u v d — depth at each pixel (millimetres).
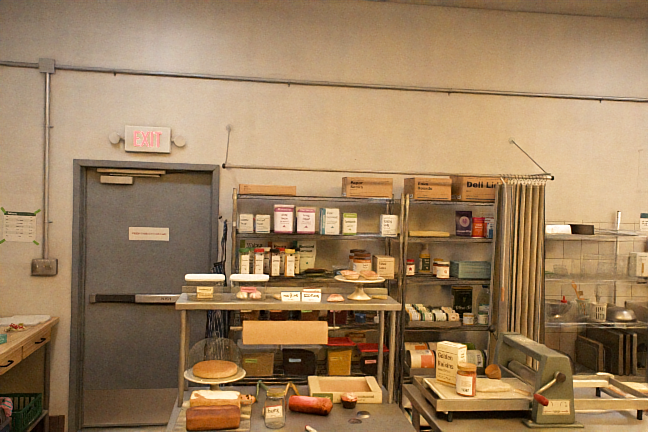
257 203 4597
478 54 4784
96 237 4550
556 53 4871
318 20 4604
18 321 4129
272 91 4578
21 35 4326
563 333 4977
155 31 4446
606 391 2847
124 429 4583
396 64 4699
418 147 4750
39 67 4312
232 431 2321
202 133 4521
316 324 2643
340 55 4637
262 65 4560
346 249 4705
